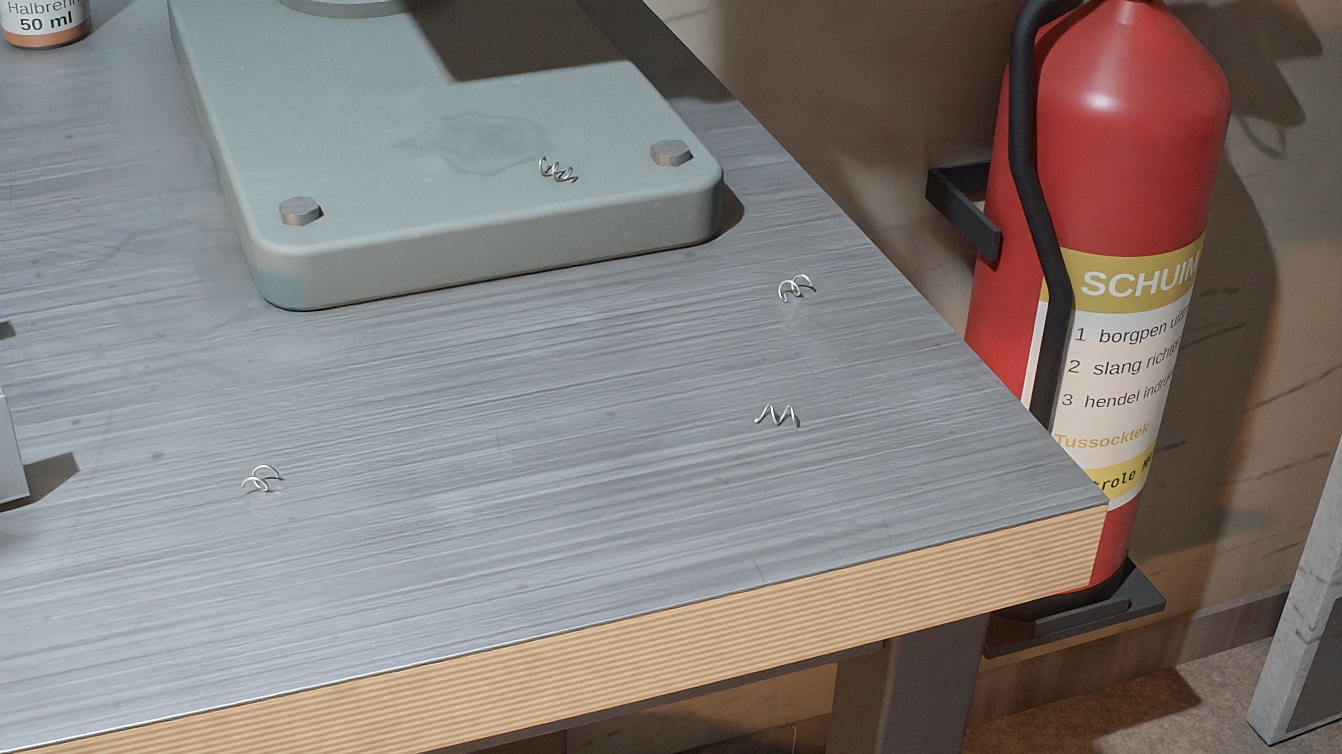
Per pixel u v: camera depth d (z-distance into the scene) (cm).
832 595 55.5
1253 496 161.6
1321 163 138.9
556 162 68.6
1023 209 112.5
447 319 65.9
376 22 81.4
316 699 50.3
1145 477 129.8
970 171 125.2
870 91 119.0
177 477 57.7
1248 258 142.2
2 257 69.0
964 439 60.4
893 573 56.0
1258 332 148.1
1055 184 112.4
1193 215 113.8
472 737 53.5
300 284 65.1
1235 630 172.1
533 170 69.5
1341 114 136.5
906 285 68.7
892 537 56.0
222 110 73.6
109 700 49.1
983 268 121.8
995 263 119.8
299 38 79.8
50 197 73.2
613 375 63.1
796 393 62.5
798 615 55.5
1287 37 129.6
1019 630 132.8
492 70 77.1
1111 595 135.9
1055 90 110.0
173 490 57.1
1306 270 145.8
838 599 55.8
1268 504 163.3
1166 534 160.0
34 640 51.0
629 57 85.6
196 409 60.8
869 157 122.2
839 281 68.8
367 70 77.0
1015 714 166.0
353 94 74.9
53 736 47.8
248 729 50.0
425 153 70.5
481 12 82.5
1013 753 161.8
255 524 55.8
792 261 69.9
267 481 57.6
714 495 57.6
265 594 53.1
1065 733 164.0
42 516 55.8
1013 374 122.1
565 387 62.4
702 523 56.4
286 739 50.8
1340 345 153.4
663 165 70.1
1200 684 169.5
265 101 74.3
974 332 124.9
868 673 64.9
